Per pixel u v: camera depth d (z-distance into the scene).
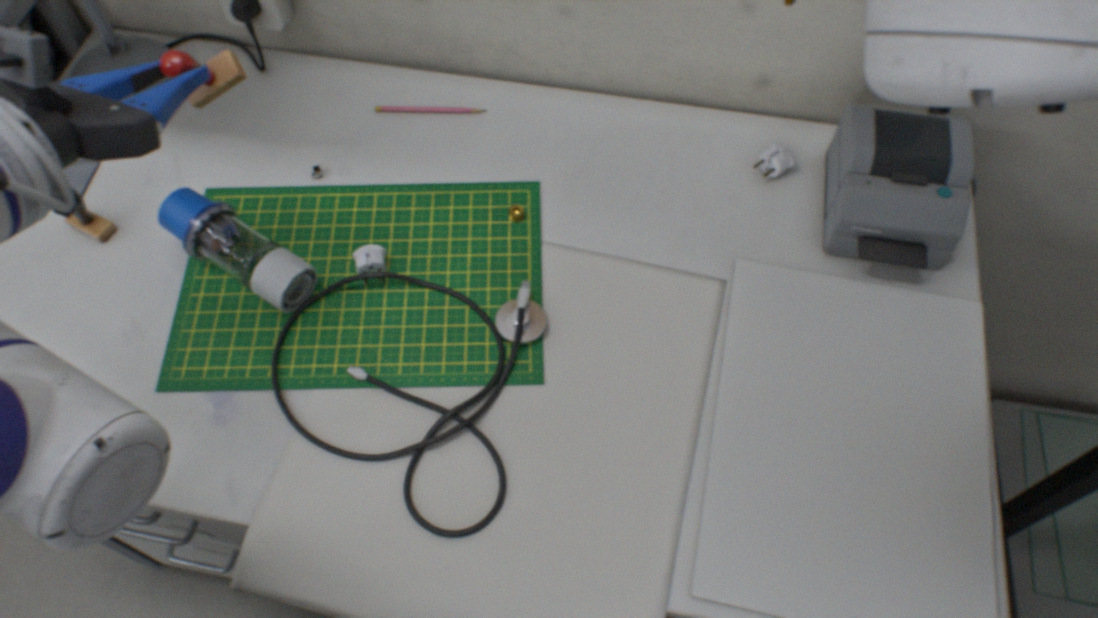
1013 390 1.656
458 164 1.104
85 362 0.960
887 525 0.842
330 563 0.838
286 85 1.186
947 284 0.994
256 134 1.138
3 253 1.042
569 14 1.072
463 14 1.108
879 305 0.976
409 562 0.834
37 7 1.202
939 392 0.917
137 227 1.059
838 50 1.037
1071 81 0.246
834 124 1.144
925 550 0.828
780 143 1.113
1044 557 1.469
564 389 0.931
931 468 0.872
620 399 0.923
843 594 0.808
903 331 0.957
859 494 0.859
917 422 0.899
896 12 0.272
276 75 1.197
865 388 0.921
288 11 1.146
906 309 0.972
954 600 0.803
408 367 0.946
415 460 0.883
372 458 0.885
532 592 0.818
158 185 1.095
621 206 1.063
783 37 1.036
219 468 0.890
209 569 1.229
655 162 1.100
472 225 1.048
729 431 0.897
